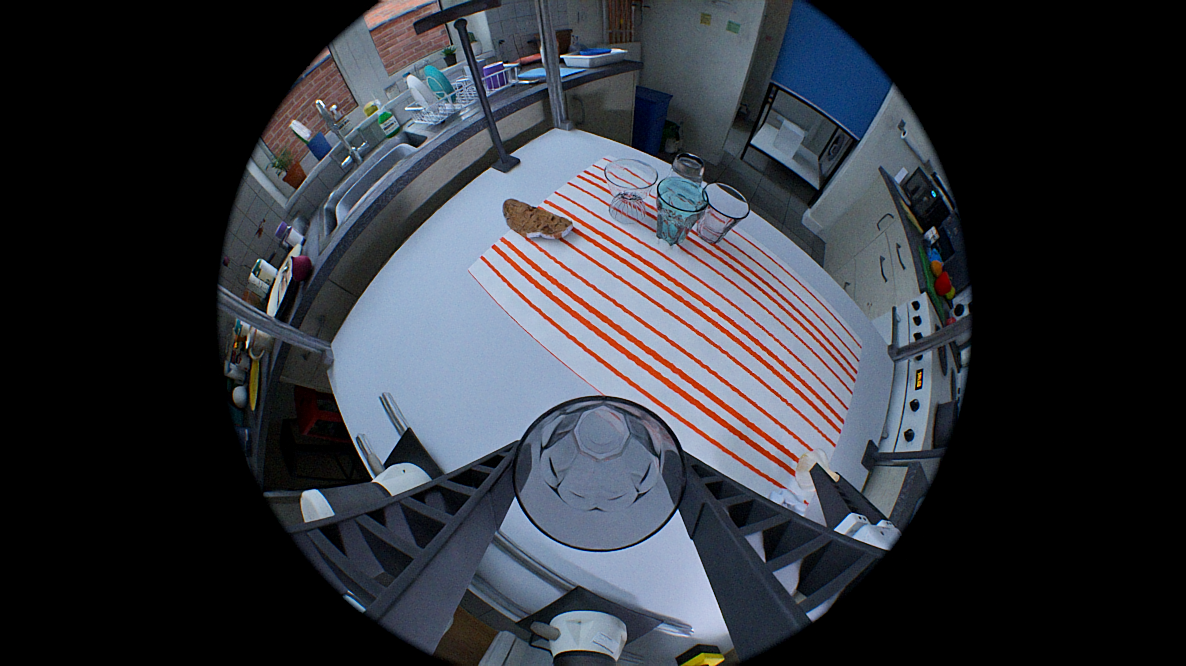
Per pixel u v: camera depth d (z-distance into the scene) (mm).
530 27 607
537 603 194
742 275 396
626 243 425
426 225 479
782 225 1445
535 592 206
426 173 492
